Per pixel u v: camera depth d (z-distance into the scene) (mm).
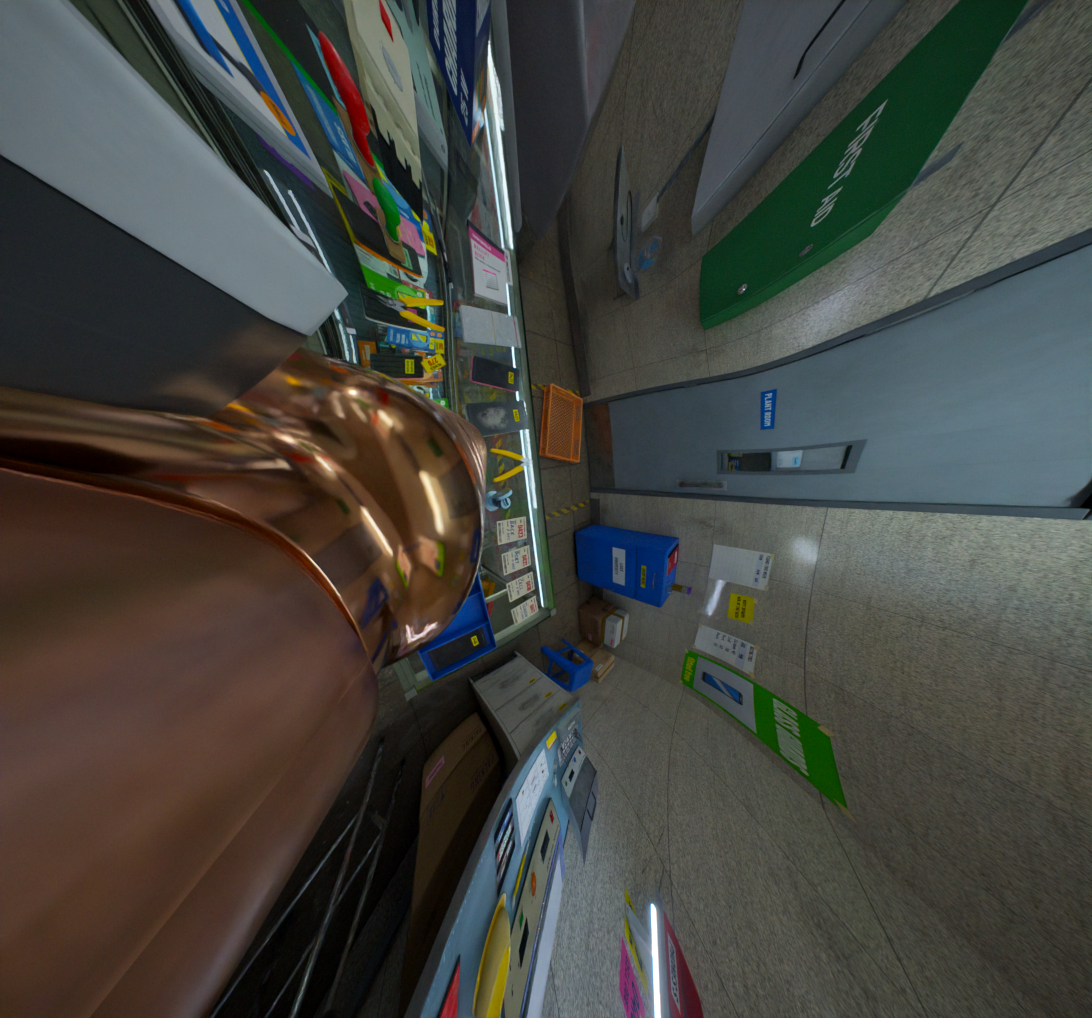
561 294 1924
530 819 992
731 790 1360
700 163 1175
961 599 916
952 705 1006
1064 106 798
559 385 1977
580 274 1799
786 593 1179
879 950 1178
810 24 931
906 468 895
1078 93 793
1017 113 819
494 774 1245
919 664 1005
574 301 1924
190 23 265
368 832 1160
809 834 1310
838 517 997
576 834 1104
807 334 970
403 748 1204
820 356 957
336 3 333
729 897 1173
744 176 1048
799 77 932
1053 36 813
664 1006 968
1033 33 823
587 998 1067
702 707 1680
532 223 1271
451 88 412
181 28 262
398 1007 1124
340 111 316
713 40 1168
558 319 1919
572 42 954
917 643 989
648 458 1817
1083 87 792
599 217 1566
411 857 1294
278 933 1030
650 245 1350
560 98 1007
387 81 305
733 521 1375
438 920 1089
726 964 1103
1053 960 1127
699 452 1493
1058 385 795
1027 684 924
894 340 877
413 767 1257
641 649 2165
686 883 1177
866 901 1235
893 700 1075
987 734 995
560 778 1175
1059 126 797
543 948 946
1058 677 899
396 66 313
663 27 1291
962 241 833
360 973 1176
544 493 1936
